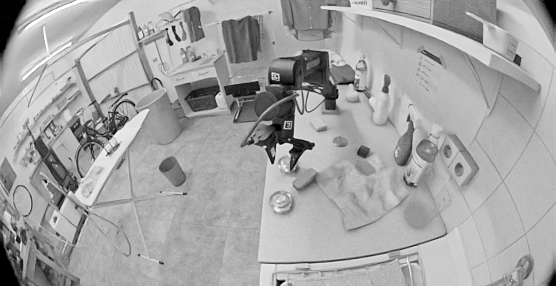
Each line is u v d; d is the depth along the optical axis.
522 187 0.140
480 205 0.280
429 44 0.438
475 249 0.259
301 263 0.430
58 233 0.369
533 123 0.107
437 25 0.188
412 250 0.403
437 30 0.169
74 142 2.389
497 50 0.109
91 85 2.615
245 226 1.461
